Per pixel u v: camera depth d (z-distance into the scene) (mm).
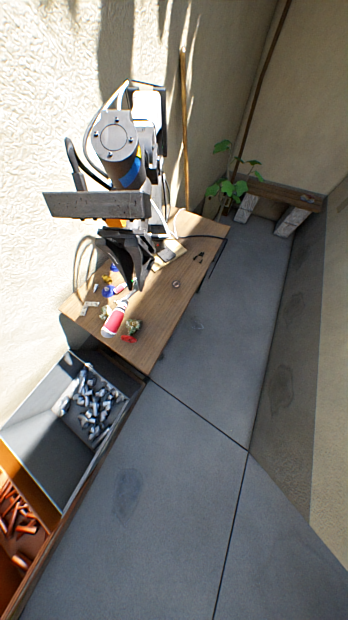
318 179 1536
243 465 889
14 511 583
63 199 149
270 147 1534
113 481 854
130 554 735
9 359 482
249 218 2094
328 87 1131
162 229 527
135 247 195
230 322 1333
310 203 1548
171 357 1185
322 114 1233
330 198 1509
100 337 483
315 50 1051
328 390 668
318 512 512
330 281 970
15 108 271
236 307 1407
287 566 721
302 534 768
